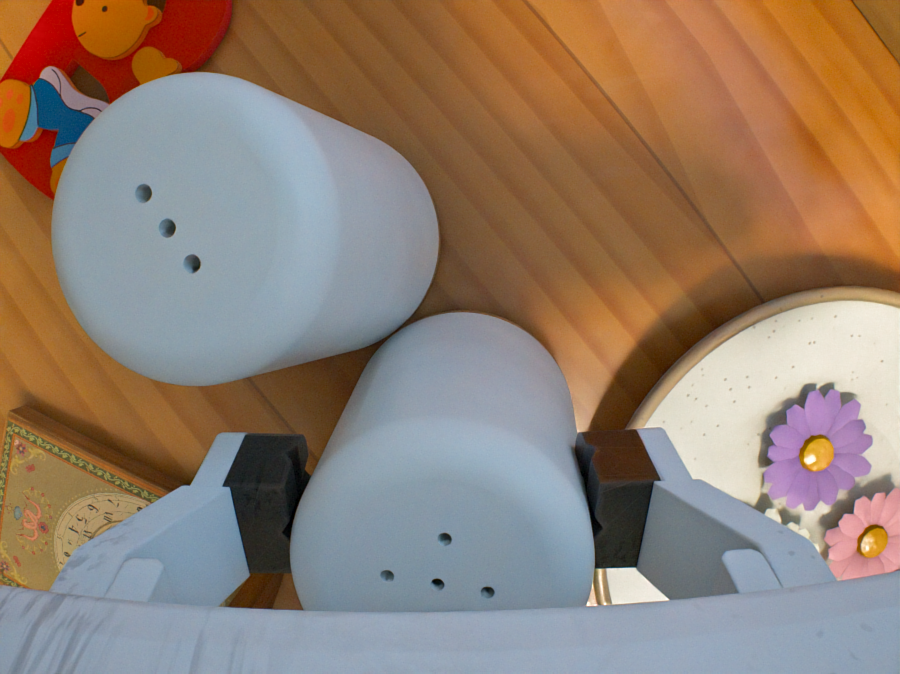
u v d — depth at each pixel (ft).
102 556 0.243
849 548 0.568
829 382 0.560
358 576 0.283
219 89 0.263
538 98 0.569
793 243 0.573
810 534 0.588
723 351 0.535
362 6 0.565
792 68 0.552
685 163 0.570
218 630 0.186
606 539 0.320
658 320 0.589
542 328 0.594
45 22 0.561
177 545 0.272
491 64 0.567
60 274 0.276
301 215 0.266
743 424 0.571
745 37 0.551
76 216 0.268
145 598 0.225
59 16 0.560
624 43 0.558
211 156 0.263
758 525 0.266
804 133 0.560
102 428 0.628
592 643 0.182
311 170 0.269
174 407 0.621
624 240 0.581
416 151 0.580
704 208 0.574
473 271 0.591
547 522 0.277
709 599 0.201
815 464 0.556
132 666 0.168
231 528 0.304
